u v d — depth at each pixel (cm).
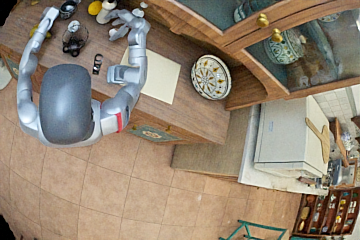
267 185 120.7
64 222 106.1
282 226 291.7
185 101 89.8
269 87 72.5
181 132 105.0
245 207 231.5
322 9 28.1
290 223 313.4
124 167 151.6
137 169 158.3
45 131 22.1
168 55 87.6
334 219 262.4
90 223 121.7
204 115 95.3
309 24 37.7
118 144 151.7
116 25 72.7
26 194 87.1
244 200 231.6
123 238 136.1
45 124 21.6
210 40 56.2
